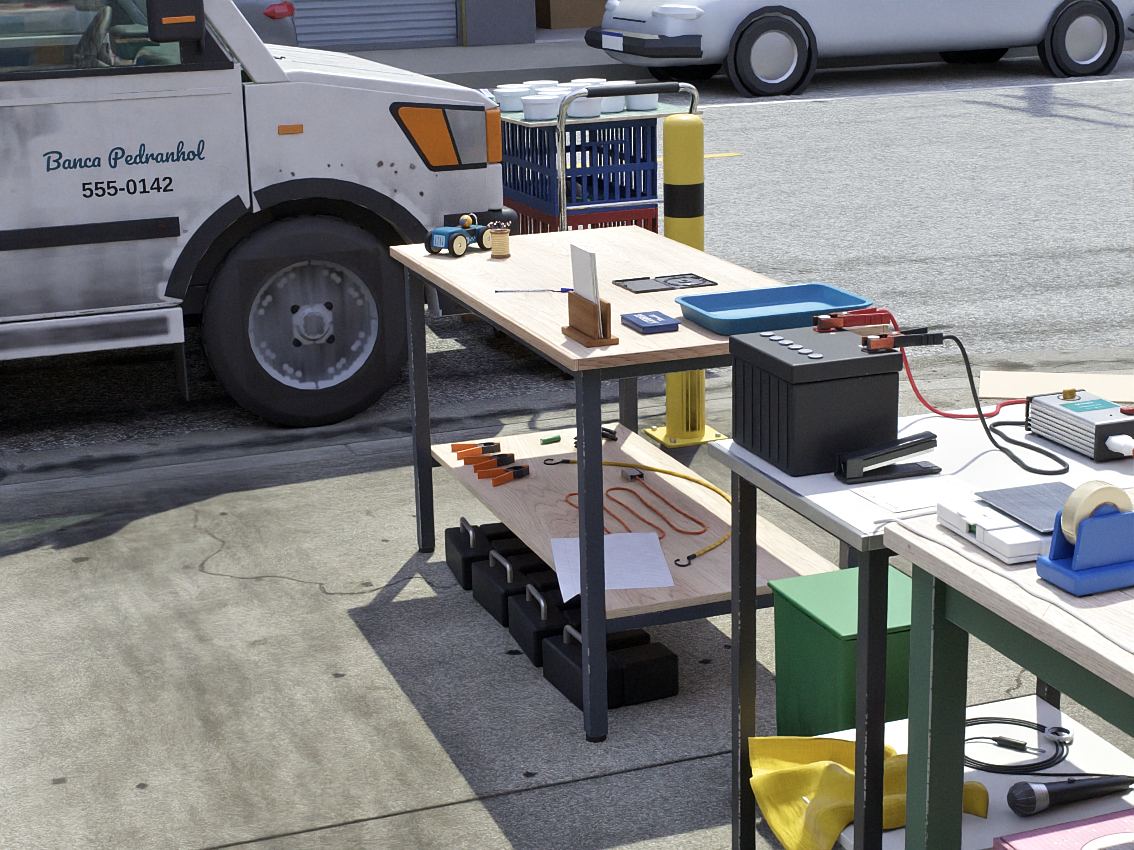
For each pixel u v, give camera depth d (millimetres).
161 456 5225
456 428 5428
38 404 5815
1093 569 1953
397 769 3292
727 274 3823
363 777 3265
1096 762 2693
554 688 3615
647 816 3100
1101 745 2746
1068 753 2723
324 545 4460
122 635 3936
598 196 6308
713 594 3387
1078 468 2483
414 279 4216
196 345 6551
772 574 3474
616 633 3652
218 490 4905
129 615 4047
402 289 5443
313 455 5197
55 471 5110
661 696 3548
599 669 3341
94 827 3111
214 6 5047
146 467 5127
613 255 4059
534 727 3446
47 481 5021
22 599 4158
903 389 5727
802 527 4500
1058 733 2789
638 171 6020
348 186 5288
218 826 3104
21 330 5080
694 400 5203
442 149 5355
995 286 7185
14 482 5020
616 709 3514
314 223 5315
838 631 2931
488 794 3191
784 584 3136
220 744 3408
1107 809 2554
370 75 5352
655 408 5586
